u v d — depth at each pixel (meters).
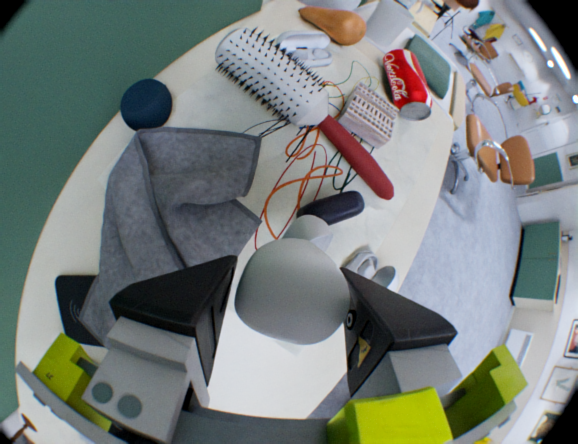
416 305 0.066
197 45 0.224
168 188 0.177
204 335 0.055
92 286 0.174
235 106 0.228
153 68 0.193
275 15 0.254
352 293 0.082
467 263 1.470
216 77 0.226
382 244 0.252
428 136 0.289
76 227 0.182
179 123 0.214
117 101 0.182
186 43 0.202
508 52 1.788
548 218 1.364
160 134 0.204
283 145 0.235
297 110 0.192
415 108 0.242
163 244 0.194
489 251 1.587
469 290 1.467
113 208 0.189
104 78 0.139
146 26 0.128
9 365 0.095
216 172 0.206
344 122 0.236
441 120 0.305
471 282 1.478
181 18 0.155
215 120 0.222
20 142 0.083
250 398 0.207
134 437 0.142
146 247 0.184
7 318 0.110
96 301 0.173
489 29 1.716
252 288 0.079
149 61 0.177
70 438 0.122
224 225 0.213
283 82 0.177
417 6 0.552
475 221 1.537
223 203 0.215
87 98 0.137
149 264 0.181
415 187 0.271
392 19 0.267
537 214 1.559
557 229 1.124
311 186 0.238
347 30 0.223
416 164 0.275
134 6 0.092
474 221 1.532
